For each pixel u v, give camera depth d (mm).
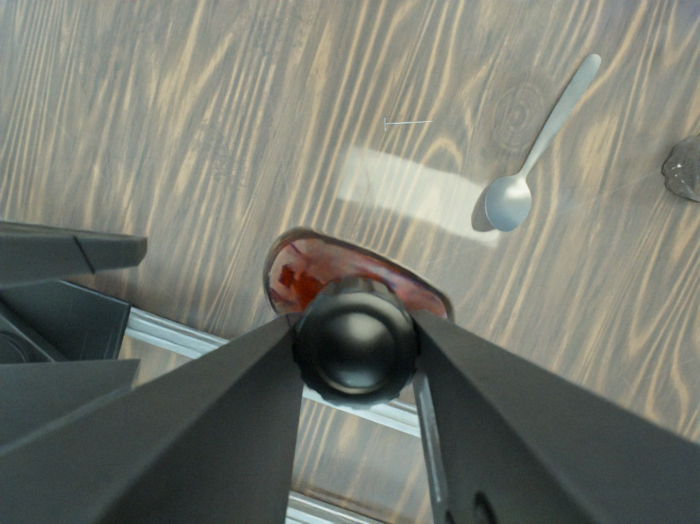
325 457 299
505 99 261
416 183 271
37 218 290
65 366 73
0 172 287
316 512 289
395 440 294
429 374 61
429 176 270
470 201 270
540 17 254
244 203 279
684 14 249
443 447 52
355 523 294
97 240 56
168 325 285
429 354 61
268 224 280
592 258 270
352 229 277
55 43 274
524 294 275
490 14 255
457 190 270
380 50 262
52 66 276
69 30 272
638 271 269
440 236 274
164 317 293
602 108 258
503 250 273
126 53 272
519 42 256
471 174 268
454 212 272
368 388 69
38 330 272
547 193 266
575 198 266
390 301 67
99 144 281
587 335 276
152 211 284
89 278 293
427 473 66
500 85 260
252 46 266
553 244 270
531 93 259
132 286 292
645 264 268
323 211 277
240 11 264
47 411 61
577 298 274
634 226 266
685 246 265
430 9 257
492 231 272
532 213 269
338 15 261
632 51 253
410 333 67
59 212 288
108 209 286
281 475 60
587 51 254
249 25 265
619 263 269
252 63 268
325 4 260
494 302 277
